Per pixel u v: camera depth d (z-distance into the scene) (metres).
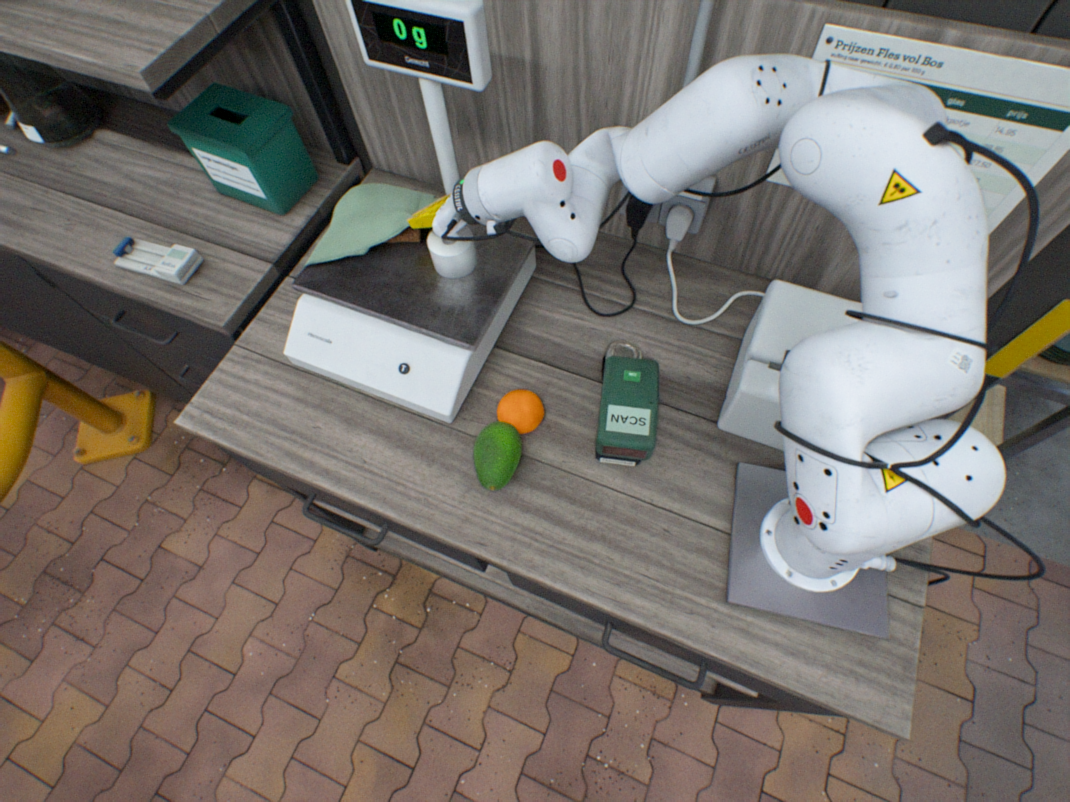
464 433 0.853
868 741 1.407
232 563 1.675
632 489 0.801
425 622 1.578
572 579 0.747
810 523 0.492
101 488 1.803
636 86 0.766
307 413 0.878
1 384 2.003
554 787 1.388
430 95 0.758
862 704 0.668
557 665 1.514
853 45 0.622
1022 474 1.706
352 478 0.825
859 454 0.434
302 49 0.930
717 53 0.689
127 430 1.858
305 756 1.439
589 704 1.468
